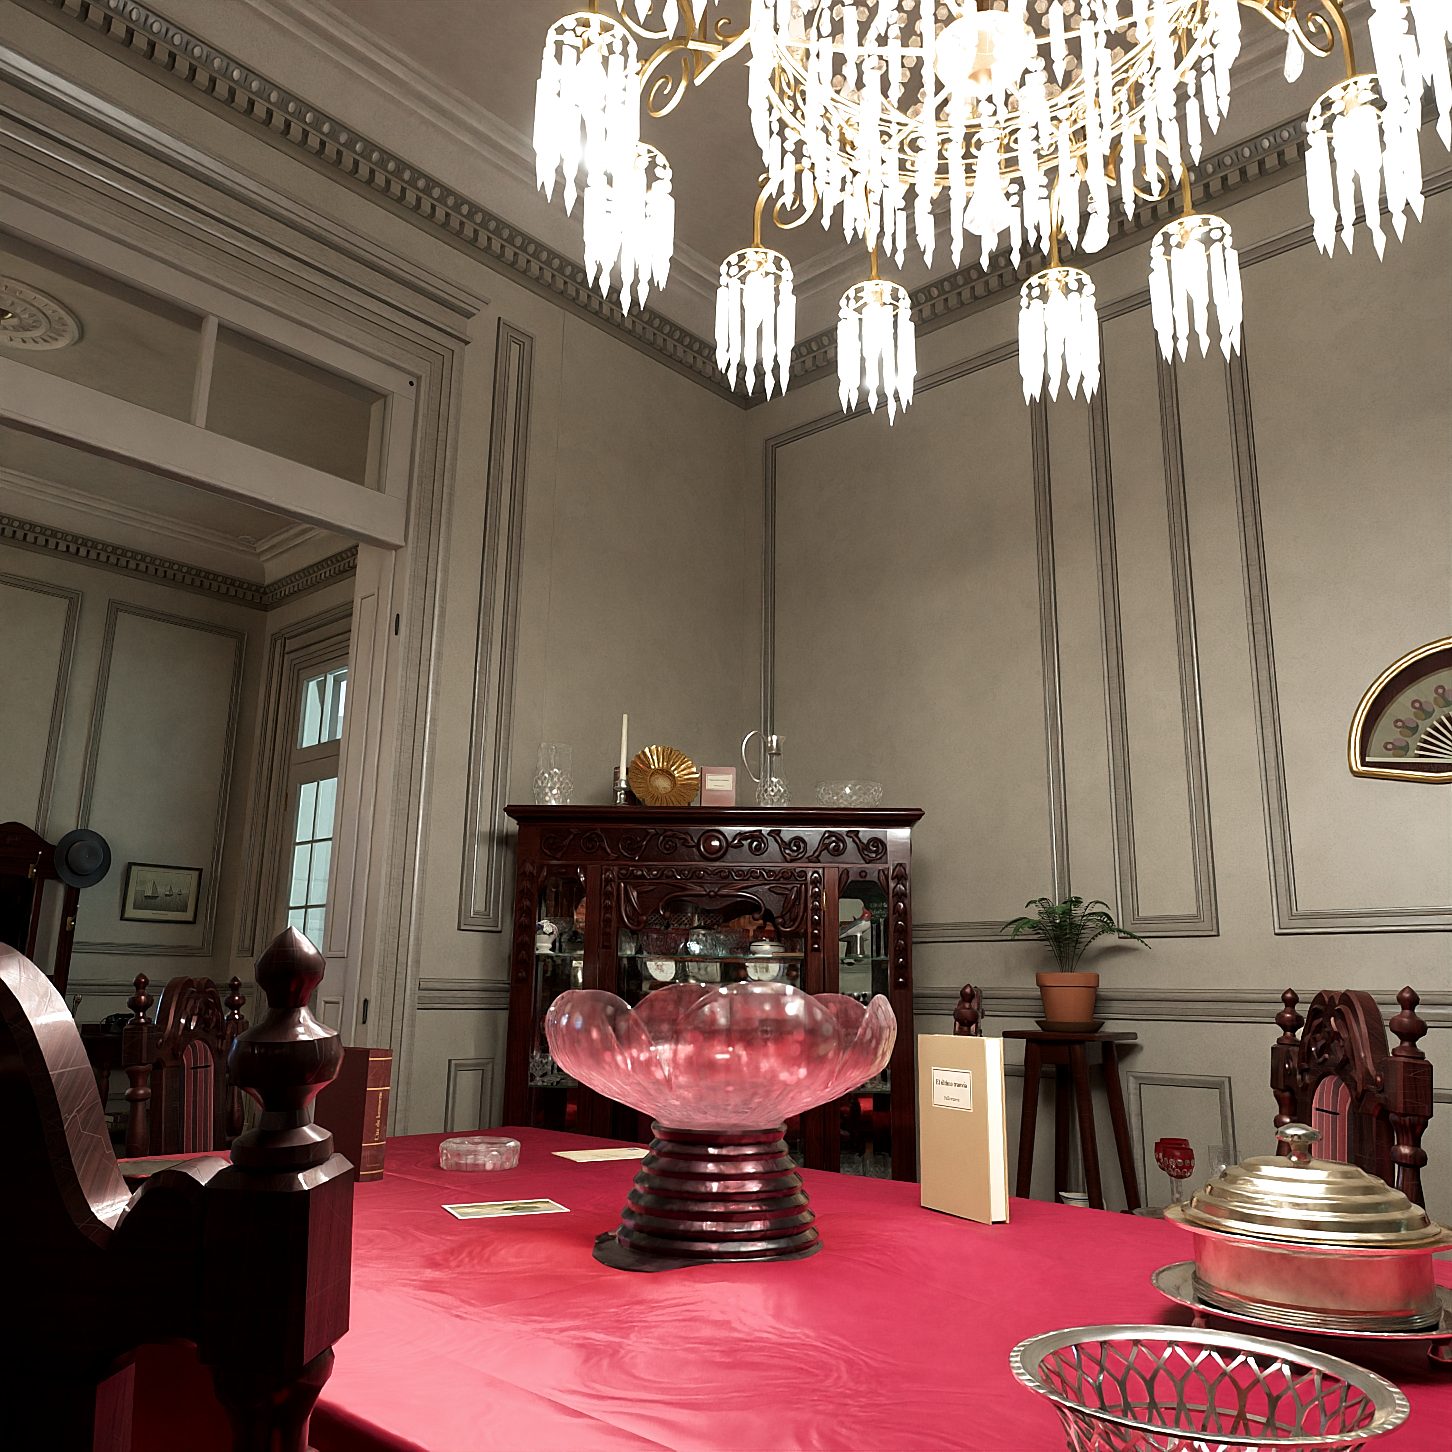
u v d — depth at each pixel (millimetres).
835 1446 715
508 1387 813
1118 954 3706
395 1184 1655
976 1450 712
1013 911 3977
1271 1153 3308
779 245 4737
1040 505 4177
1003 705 4144
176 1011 2212
